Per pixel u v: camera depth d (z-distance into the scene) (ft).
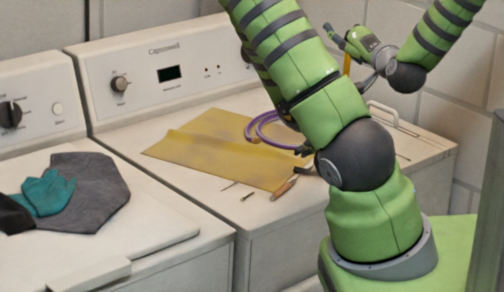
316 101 4.994
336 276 5.231
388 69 6.290
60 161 6.826
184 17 9.003
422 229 5.324
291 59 5.043
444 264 5.354
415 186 7.709
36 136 7.308
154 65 8.021
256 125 8.017
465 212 8.201
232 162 7.384
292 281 7.002
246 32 5.178
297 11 5.128
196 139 7.650
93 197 6.372
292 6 5.137
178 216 6.454
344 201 5.073
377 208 5.059
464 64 7.875
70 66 7.518
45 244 6.027
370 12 8.478
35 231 6.158
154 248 6.134
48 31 8.037
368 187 5.045
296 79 5.029
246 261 6.590
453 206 8.281
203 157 7.429
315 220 6.958
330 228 5.254
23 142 7.240
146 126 7.875
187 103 8.243
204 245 6.333
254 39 5.129
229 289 6.661
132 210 6.485
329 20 8.860
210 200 6.833
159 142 7.610
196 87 8.293
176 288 6.290
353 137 4.987
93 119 7.638
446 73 8.027
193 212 6.665
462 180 8.150
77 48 7.711
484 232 4.646
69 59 7.518
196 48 8.305
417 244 5.214
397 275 5.153
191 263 6.312
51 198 6.353
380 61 6.389
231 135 7.816
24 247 5.978
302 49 5.042
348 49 6.752
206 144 7.619
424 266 5.225
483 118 7.856
